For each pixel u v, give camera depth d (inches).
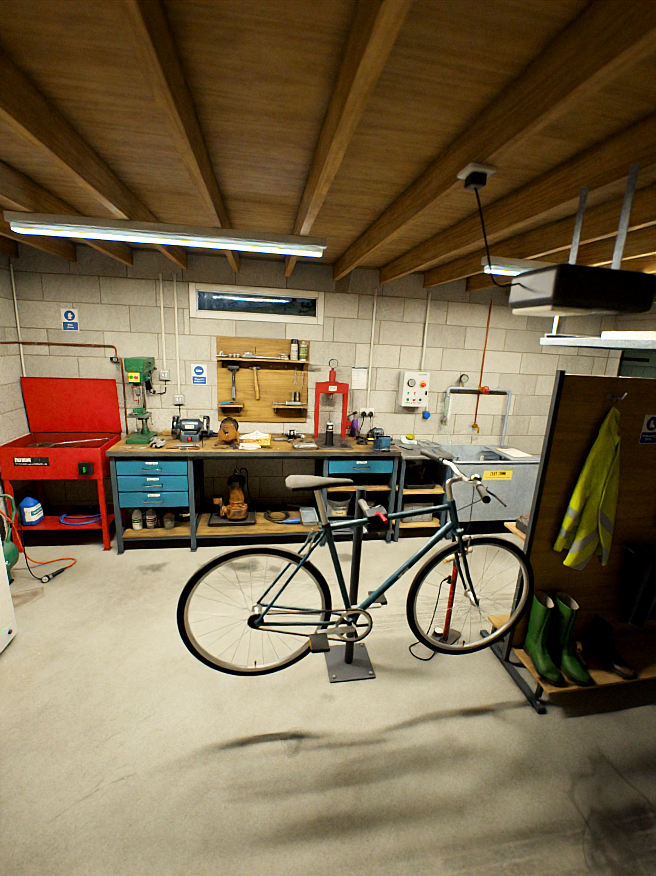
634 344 70.08
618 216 64.41
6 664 81.89
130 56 37.05
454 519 69.74
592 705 79.82
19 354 127.43
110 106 45.84
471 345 154.71
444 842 56.06
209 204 63.32
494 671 87.73
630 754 69.79
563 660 82.28
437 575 124.10
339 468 132.97
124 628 94.59
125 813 57.38
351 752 68.59
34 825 54.90
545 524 81.88
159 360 136.13
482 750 69.89
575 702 80.43
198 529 132.57
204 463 147.80
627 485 83.27
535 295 45.39
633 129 43.32
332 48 35.03
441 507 68.98
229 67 38.25
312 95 42.29
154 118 48.27
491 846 55.74
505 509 148.30
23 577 111.14
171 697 77.20
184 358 137.33
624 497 83.94
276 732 71.48
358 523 66.72
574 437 77.83
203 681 81.35
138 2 24.55
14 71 38.20
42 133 43.74
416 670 87.12
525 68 36.01
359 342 146.73
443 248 91.19
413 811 59.92
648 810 60.73
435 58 35.55
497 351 157.43
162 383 138.14
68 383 129.30
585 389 75.57
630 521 85.94
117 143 55.25
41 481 135.65
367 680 83.89
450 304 149.24
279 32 33.38
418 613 105.98
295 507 154.07
